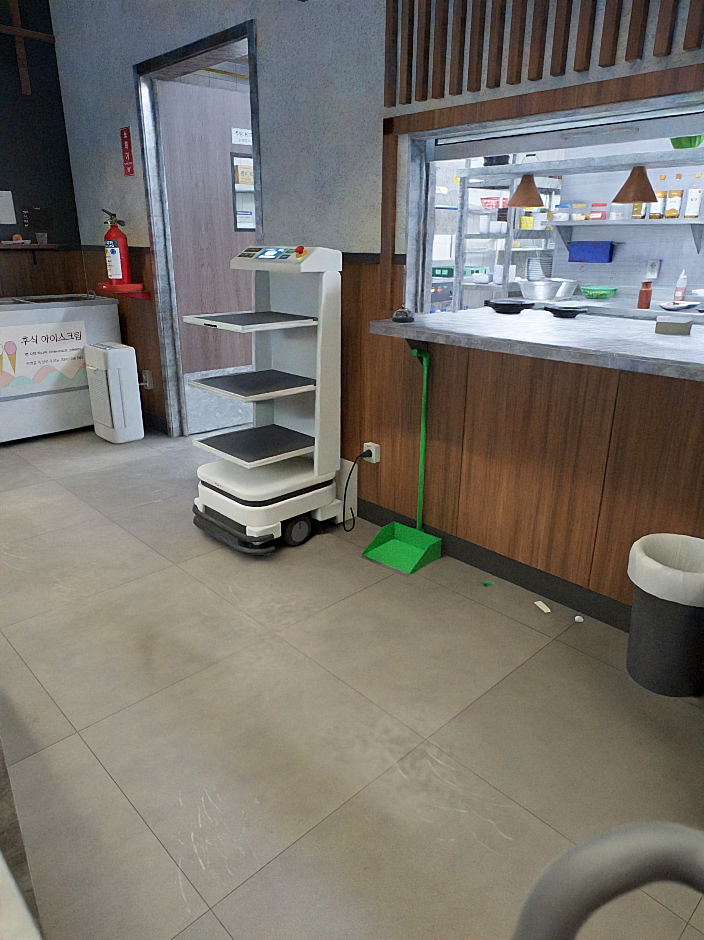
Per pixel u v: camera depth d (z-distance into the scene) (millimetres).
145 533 2858
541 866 1353
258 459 2531
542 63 1922
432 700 1835
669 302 3948
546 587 2350
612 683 1910
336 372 2623
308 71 2622
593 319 2490
